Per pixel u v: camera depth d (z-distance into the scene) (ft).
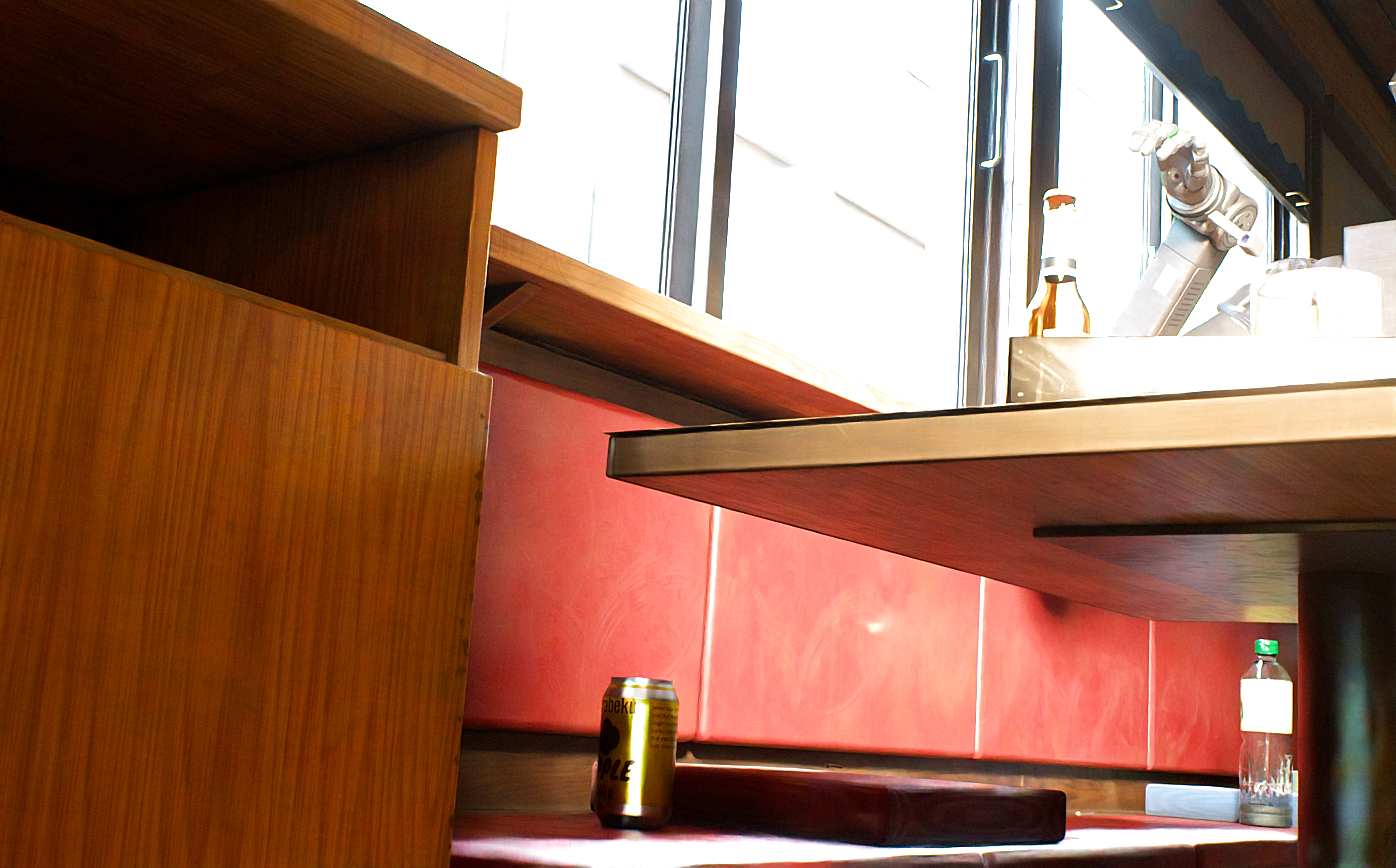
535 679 5.086
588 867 3.228
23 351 2.410
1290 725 8.148
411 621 3.022
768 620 6.173
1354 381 2.622
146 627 2.558
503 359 5.214
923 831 4.537
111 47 3.058
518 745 5.181
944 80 9.002
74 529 2.464
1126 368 3.304
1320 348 3.217
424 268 3.351
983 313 8.482
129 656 2.531
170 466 2.609
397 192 3.444
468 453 3.167
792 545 6.337
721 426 3.373
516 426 5.074
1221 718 10.352
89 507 2.487
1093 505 3.459
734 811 4.655
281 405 2.799
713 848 3.826
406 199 3.423
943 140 8.935
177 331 2.633
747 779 4.657
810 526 4.109
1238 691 10.653
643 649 5.539
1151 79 11.107
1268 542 3.643
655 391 5.863
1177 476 3.046
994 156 8.632
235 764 2.683
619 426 5.494
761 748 6.301
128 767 2.519
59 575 2.440
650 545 5.600
